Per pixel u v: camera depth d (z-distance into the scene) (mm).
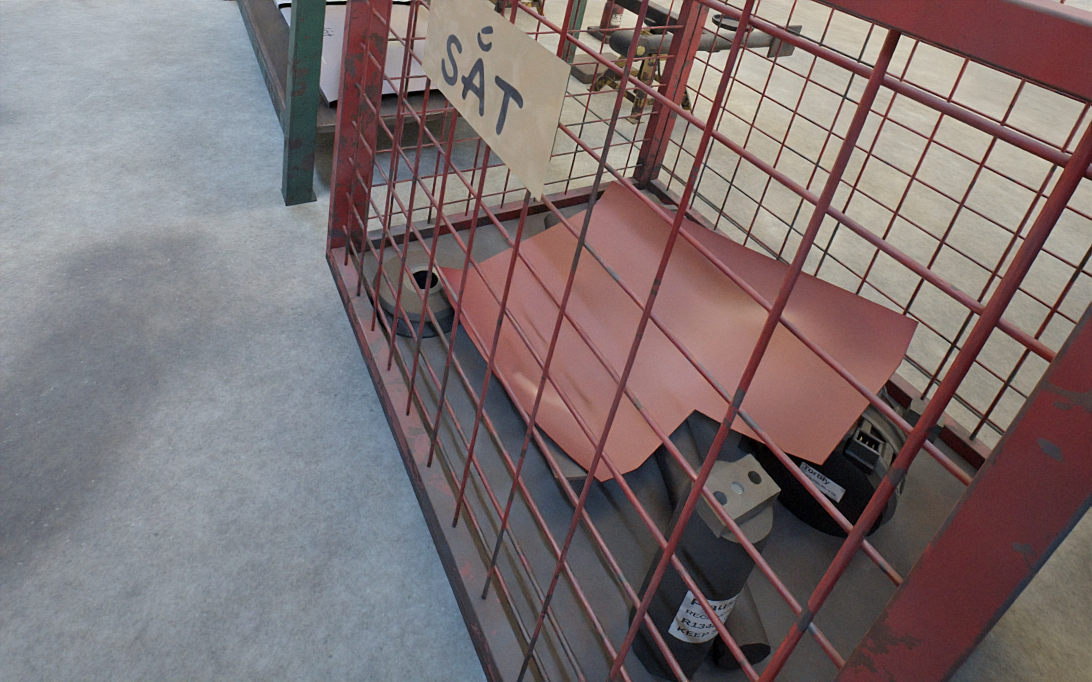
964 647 172
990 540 167
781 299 238
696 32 1038
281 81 1222
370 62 749
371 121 781
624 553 536
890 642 190
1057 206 163
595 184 339
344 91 746
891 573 205
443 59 483
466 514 547
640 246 854
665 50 1474
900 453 199
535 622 476
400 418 606
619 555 533
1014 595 162
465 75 450
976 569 170
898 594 189
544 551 527
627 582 329
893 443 565
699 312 737
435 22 496
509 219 981
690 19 1017
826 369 613
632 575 519
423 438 590
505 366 675
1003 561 164
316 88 1050
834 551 563
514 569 510
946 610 176
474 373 695
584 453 575
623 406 635
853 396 568
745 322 708
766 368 637
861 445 533
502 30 402
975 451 670
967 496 172
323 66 1280
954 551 175
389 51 1404
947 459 191
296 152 1076
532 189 373
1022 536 160
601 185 1088
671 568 427
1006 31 165
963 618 172
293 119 1050
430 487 546
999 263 661
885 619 192
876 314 642
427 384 671
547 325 739
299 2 980
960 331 694
